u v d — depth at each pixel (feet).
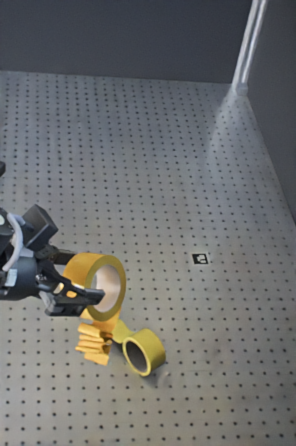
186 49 6.374
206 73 6.566
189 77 6.576
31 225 2.893
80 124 5.900
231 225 5.243
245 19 6.235
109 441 3.852
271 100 5.903
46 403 3.970
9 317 4.367
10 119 5.823
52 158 5.531
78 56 6.305
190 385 4.182
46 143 5.657
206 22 6.214
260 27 6.193
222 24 6.243
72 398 4.014
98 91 6.289
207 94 6.488
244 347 4.438
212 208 5.353
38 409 3.936
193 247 5.023
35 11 5.975
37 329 4.336
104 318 3.370
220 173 5.673
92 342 3.412
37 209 2.927
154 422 3.973
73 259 3.354
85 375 4.136
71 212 5.118
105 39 6.220
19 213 5.040
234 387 4.212
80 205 5.184
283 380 4.296
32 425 3.861
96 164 5.549
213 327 4.522
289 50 5.527
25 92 6.130
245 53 6.353
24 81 6.249
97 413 3.966
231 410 4.114
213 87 6.588
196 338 4.440
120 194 5.330
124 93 6.320
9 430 3.822
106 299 3.465
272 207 5.467
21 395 3.985
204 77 6.593
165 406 4.057
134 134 5.898
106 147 5.722
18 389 4.011
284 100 5.610
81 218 5.086
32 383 4.051
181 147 5.854
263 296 4.772
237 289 4.787
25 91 6.140
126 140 5.824
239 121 6.240
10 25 6.036
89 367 4.180
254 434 4.001
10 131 5.708
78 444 3.816
